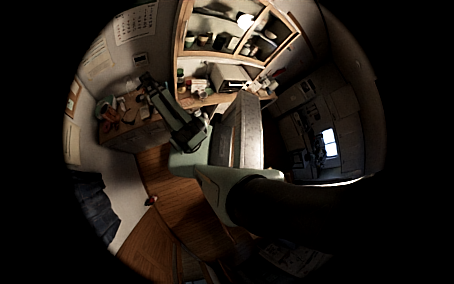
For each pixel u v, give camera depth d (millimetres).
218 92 889
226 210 80
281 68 1194
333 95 1033
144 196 849
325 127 1606
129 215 376
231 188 91
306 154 1731
